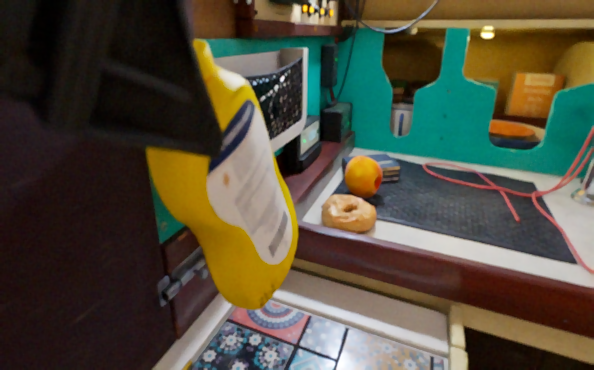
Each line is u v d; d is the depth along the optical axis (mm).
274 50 534
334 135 797
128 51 130
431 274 420
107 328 286
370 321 415
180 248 364
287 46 579
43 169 221
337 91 885
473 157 805
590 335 368
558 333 405
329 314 425
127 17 126
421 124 828
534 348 519
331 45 738
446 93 785
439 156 835
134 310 313
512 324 423
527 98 965
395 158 814
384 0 795
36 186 218
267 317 420
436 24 748
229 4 417
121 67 118
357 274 464
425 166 784
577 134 711
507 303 393
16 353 220
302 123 572
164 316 354
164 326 356
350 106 865
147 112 144
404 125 870
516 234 522
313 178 603
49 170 225
